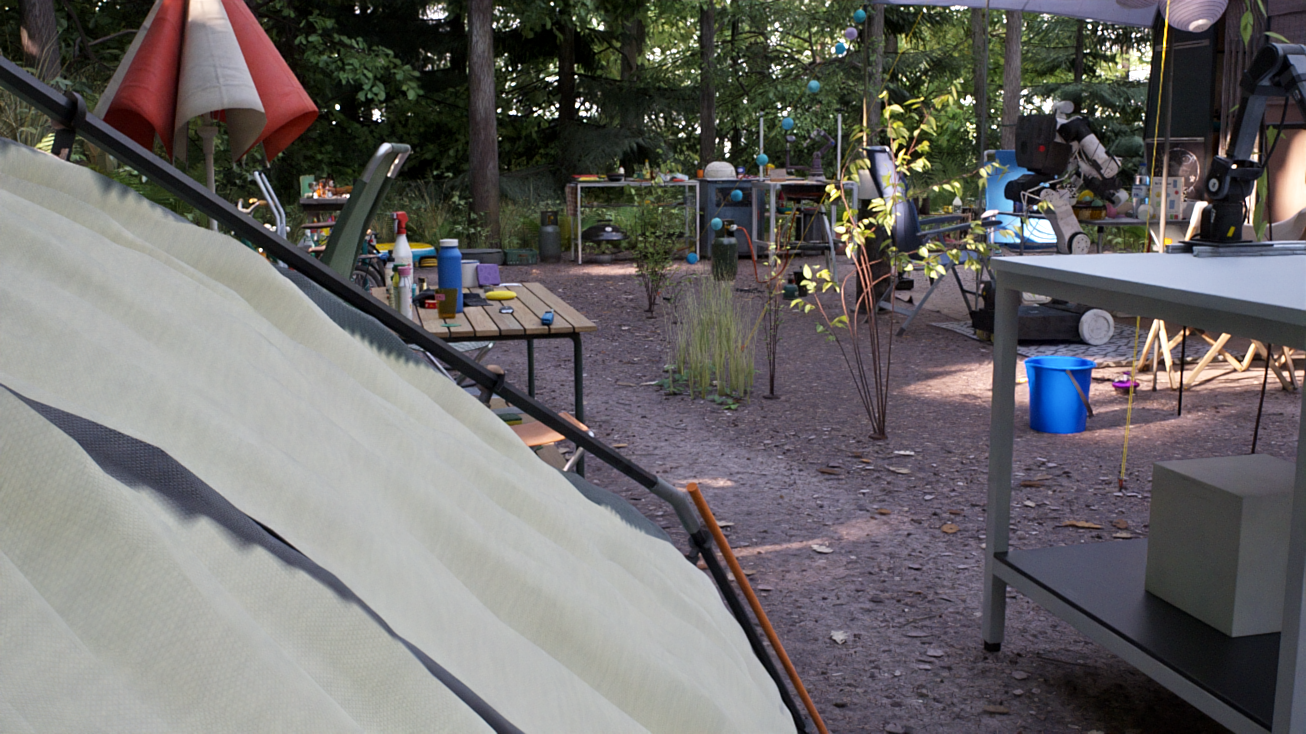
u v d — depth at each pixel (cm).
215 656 18.0
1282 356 606.7
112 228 38.7
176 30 414.9
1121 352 669.2
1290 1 784.5
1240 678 202.4
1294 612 179.7
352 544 28.1
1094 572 254.9
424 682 21.9
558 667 32.8
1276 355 660.3
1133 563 260.2
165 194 1022.4
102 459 20.8
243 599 20.6
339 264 301.2
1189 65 903.2
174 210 1158.9
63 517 17.7
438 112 1621.9
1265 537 217.6
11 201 31.3
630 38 1748.8
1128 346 691.6
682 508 76.8
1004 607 271.6
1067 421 481.6
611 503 69.0
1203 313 197.0
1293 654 180.2
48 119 947.2
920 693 250.9
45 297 27.9
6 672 15.0
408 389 50.8
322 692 19.2
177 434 26.3
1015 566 259.6
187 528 20.7
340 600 21.6
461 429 53.7
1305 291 195.9
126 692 16.4
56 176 38.3
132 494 18.8
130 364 26.7
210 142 435.2
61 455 18.0
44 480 17.8
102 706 16.0
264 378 33.0
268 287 44.4
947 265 739.9
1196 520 227.9
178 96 410.9
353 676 21.2
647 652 40.5
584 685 33.4
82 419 21.2
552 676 31.9
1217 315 193.7
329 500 28.3
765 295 954.4
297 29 1724.6
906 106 1803.9
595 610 39.2
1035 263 247.1
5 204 31.1
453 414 55.1
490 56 1384.0
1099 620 229.7
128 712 16.2
